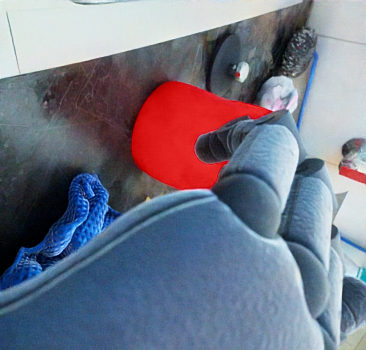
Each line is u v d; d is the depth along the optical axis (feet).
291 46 1.692
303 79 1.967
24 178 0.686
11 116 0.611
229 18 1.119
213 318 0.208
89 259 0.210
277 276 0.234
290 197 0.350
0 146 0.617
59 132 0.711
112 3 0.694
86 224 0.765
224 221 0.227
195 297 0.205
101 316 0.190
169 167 0.879
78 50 0.667
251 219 0.237
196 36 1.003
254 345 0.222
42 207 0.757
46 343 0.184
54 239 0.695
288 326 0.237
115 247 0.212
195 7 0.936
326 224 0.332
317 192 0.359
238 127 0.425
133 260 0.205
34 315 0.191
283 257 0.243
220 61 1.140
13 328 0.187
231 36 1.151
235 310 0.215
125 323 0.191
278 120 0.355
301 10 1.704
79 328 0.187
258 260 0.227
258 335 0.223
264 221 0.240
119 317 0.192
